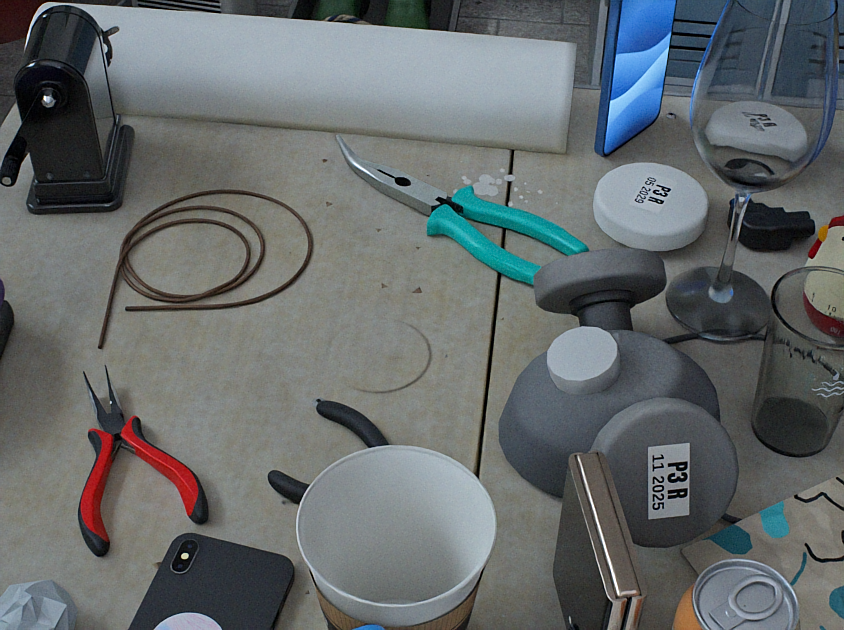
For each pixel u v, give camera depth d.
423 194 0.895
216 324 0.820
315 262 0.863
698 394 0.709
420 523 0.627
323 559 0.607
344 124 0.959
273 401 0.772
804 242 0.876
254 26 0.957
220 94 0.955
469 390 0.778
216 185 0.924
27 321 0.823
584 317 0.751
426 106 0.933
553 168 0.937
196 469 0.734
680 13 2.037
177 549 0.684
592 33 2.277
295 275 0.849
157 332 0.815
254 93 0.950
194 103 0.966
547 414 0.703
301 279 0.851
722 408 0.766
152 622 0.651
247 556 0.681
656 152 0.951
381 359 0.797
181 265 0.862
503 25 2.468
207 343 0.808
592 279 0.727
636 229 0.848
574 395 0.696
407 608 0.538
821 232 0.777
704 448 0.648
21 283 0.850
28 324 0.821
